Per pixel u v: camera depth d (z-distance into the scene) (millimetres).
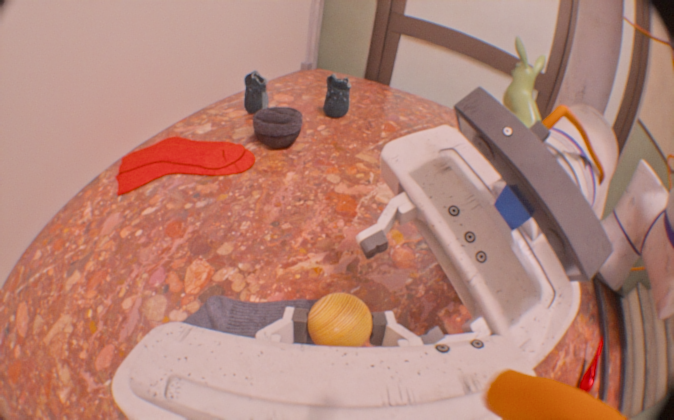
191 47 477
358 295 292
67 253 250
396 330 136
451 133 184
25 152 177
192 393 73
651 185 145
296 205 387
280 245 332
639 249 186
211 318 245
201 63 538
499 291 125
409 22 810
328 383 88
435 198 162
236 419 66
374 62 1005
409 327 265
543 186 90
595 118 124
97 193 355
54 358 130
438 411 70
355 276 310
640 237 180
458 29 741
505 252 134
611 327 220
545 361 214
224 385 80
